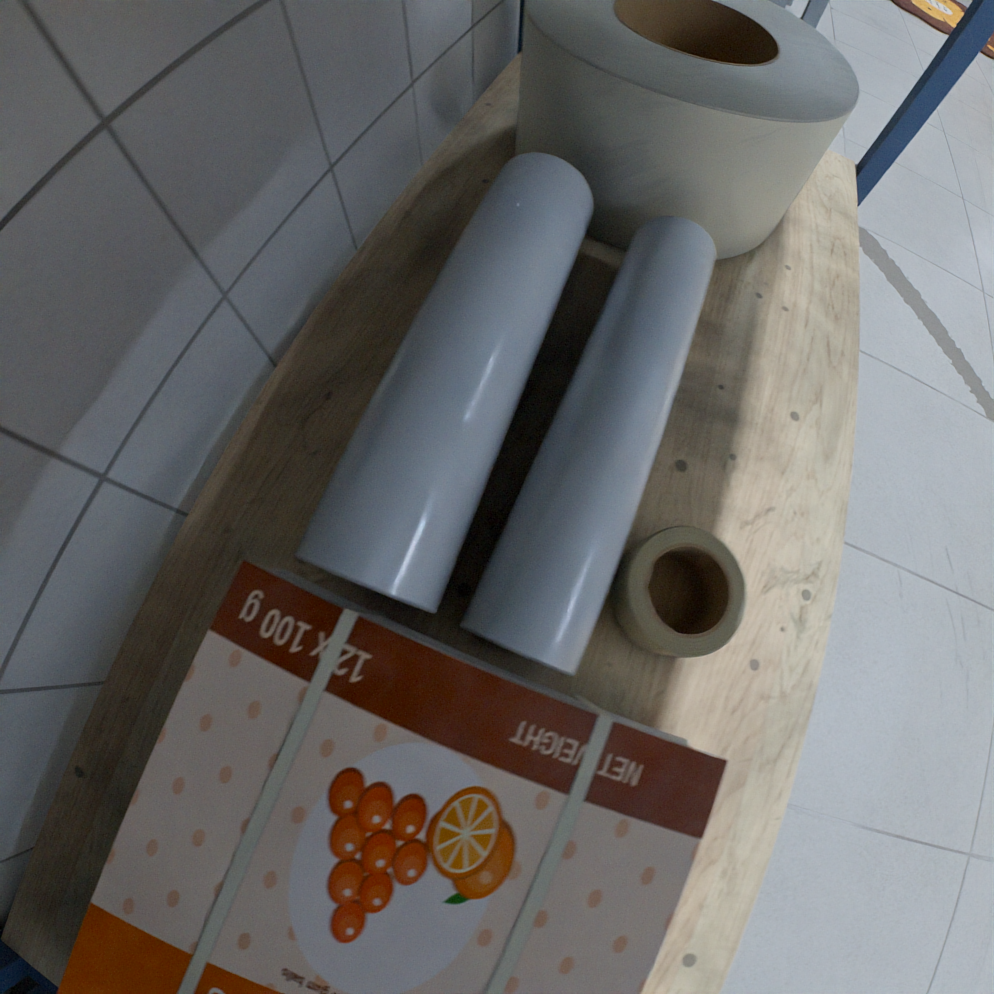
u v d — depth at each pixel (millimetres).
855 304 508
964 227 886
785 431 446
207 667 277
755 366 470
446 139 579
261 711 270
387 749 266
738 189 411
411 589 296
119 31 197
